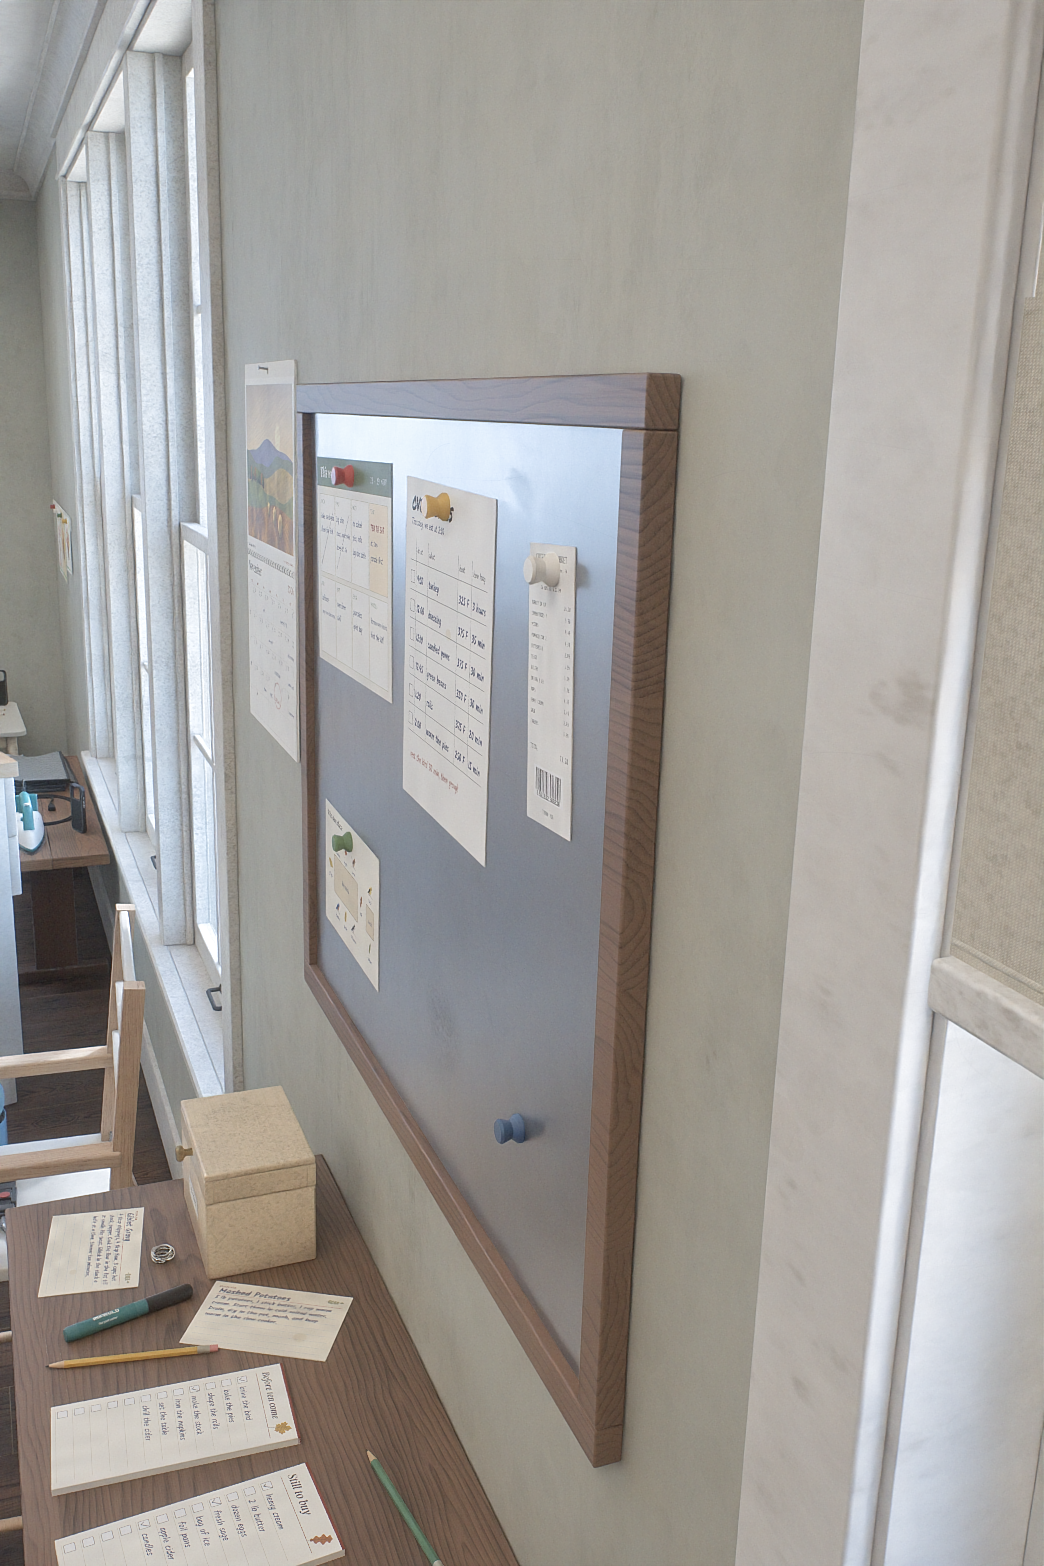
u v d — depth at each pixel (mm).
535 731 936
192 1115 1568
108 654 4715
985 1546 664
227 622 2091
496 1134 1018
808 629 644
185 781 3071
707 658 735
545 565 879
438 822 1153
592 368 843
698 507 733
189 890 3138
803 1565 672
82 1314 1418
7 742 5601
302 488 1494
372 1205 1516
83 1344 1373
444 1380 1299
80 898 5146
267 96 1617
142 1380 1325
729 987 737
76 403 4502
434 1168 1207
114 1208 1605
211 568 2121
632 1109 846
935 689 534
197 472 2890
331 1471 1219
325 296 1431
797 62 620
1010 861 513
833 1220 626
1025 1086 596
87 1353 1360
